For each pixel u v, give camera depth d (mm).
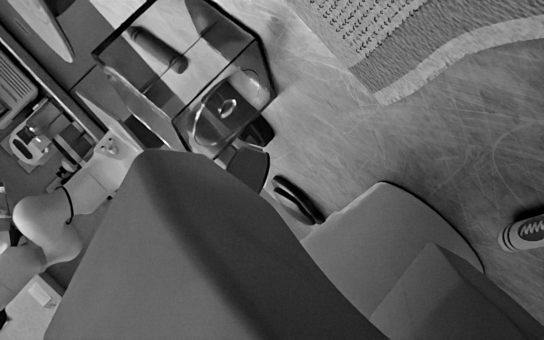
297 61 429
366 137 442
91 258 157
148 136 2064
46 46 2322
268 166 598
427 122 358
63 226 2026
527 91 267
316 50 394
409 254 435
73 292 161
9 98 2359
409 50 302
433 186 420
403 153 416
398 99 349
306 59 416
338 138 484
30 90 2380
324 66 404
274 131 596
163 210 129
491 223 395
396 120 386
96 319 141
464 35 261
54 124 2489
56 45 587
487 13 239
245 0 415
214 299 110
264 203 147
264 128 589
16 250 1991
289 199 695
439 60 289
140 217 137
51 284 2799
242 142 714
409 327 183
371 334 117
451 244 443
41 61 2320
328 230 462
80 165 2401
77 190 2019
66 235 2038
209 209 132
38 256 2006
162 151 153
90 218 3014
